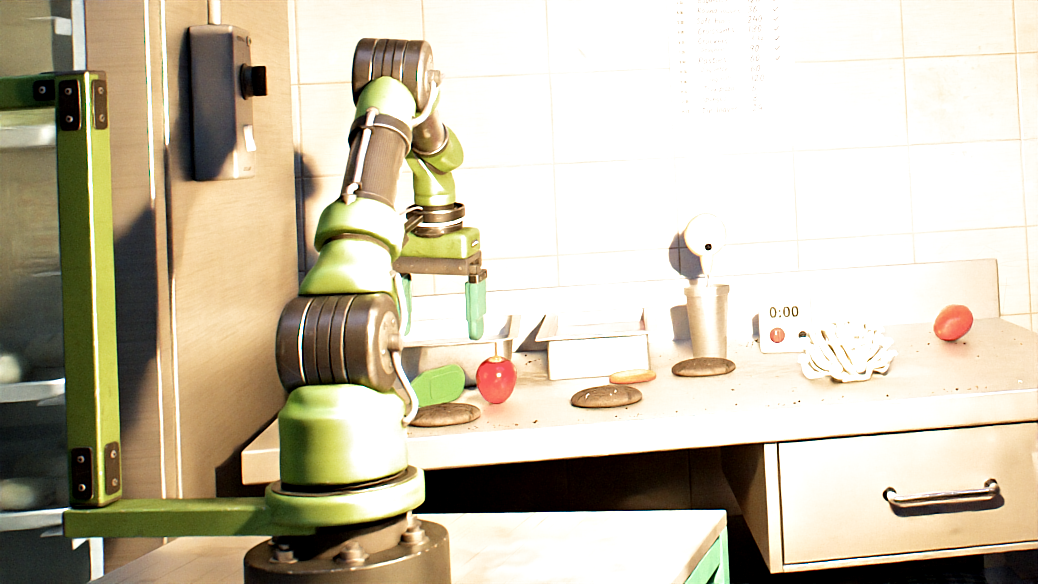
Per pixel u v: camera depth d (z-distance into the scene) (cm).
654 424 178.8
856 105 255.3
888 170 255.7
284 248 224.1
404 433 129.7
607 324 239.1
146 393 156.3
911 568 248.7
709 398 190.5
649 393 196.6
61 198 129.2
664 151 250.1
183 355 164.2
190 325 167.7
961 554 185.0
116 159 156.8
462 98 245.5
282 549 124.3
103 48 157.0
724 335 221.7
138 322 156.4
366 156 139.9
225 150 171.8
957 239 257.0
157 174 158.6
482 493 243.4
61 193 129.2
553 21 248.3
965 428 185.7
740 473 210.6
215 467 176.1
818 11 255.0
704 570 141.9
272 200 216.8
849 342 196.4
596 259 247.7
